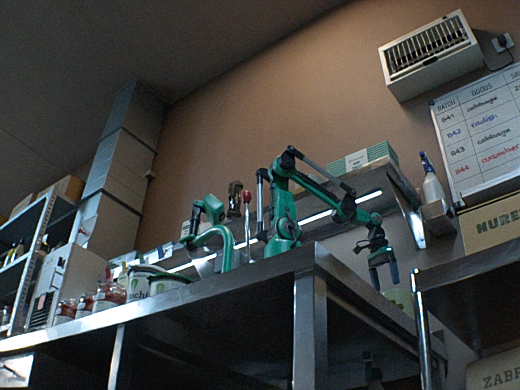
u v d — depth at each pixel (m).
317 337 0.737
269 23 2.699
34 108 3.283
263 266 0.864
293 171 1.285
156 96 3.173
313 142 2.101
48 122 3.399
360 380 1.318
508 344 1.146
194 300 0.934
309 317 0.757
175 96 3.178
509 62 1.614
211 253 1.954
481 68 1.694
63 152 3.667
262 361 1.343
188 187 2.554
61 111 3.307
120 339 1.042
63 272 2.102
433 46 1.823
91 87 3.124
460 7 1.933
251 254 1.945
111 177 2.604
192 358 1.191
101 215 2.454
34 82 3.083
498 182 1.317
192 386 1.626
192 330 1.169
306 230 1.789
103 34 2.777
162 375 1.534
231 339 1.205
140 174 2.801
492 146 1.483
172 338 1.226
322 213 1.689
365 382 1.305
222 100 2.812
